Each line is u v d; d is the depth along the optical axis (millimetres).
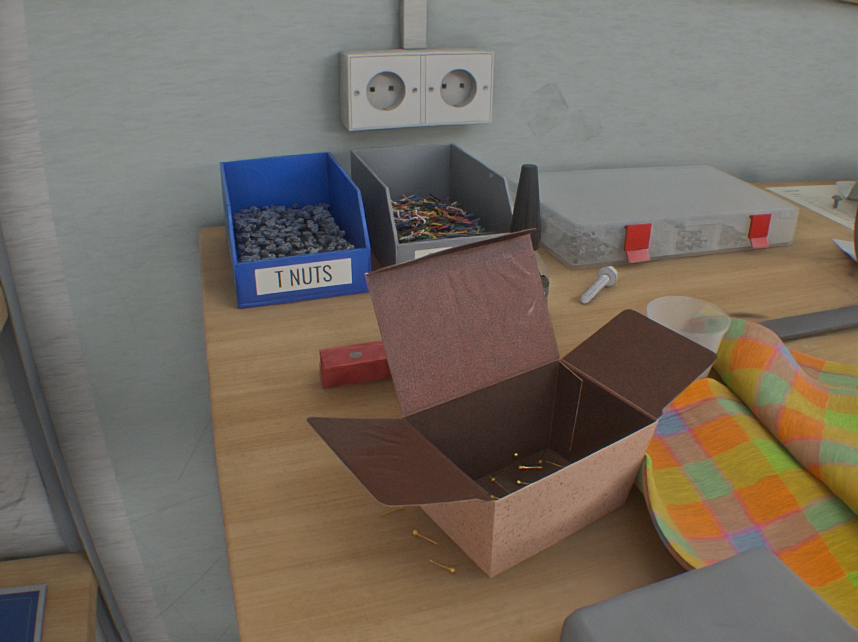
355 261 547
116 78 620
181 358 773
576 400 364
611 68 781
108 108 630
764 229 652
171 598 925
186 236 714
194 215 707
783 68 855
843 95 908
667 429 394
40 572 775
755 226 647
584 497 315
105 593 822
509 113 768
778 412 372
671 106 828
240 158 697
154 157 667
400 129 738
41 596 735
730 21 799
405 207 673
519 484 358
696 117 847
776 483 337
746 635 186
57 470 722
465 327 342
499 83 749
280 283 535
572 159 819
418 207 673
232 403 421
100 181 659
